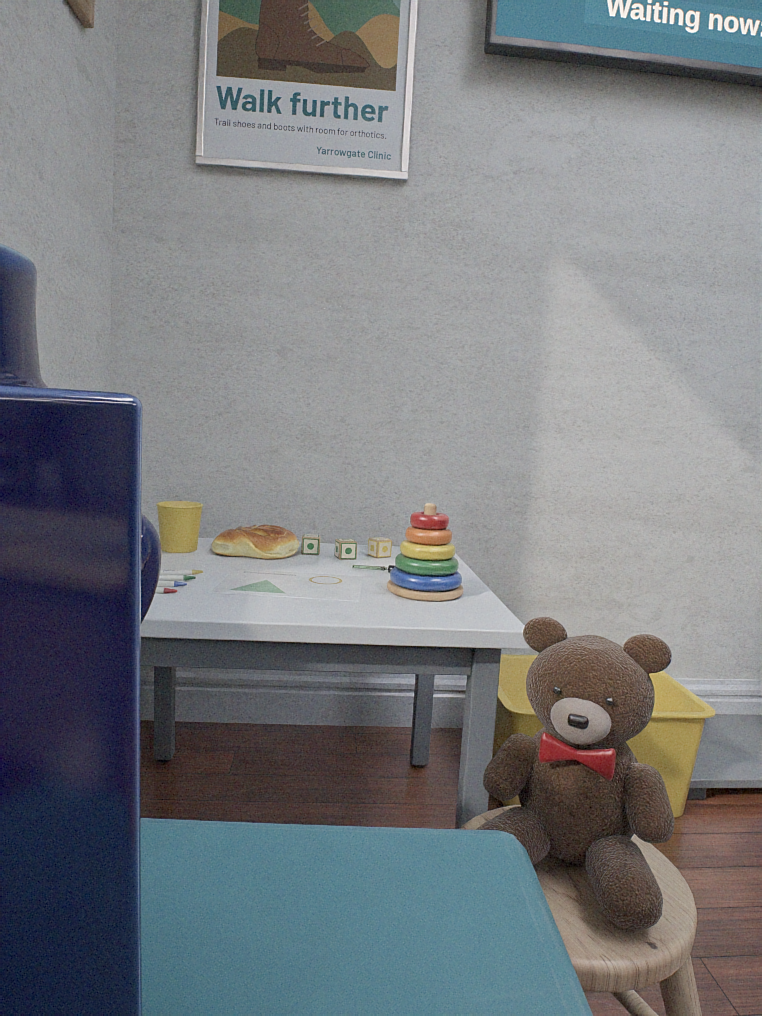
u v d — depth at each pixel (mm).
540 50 1320
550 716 610
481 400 1471
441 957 299
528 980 288
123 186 1362
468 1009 271
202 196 1376
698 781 1265
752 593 1576
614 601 1554
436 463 1483
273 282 1408
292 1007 268
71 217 1158
